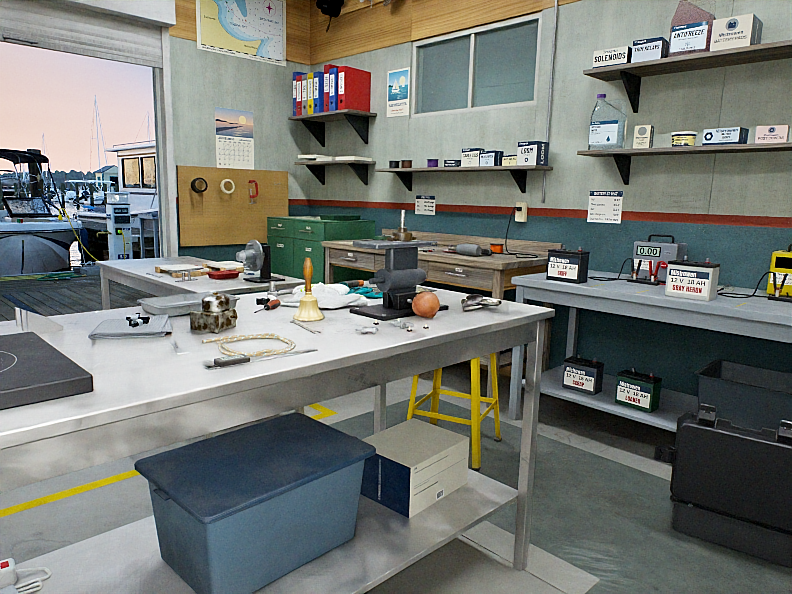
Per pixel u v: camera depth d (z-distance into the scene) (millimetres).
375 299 1814
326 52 4925
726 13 2763
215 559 1260
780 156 2666
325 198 5143
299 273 4644
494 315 1613
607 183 3270
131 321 1295
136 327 1320
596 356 3428
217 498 1274
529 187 3636
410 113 4325
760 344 2804
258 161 4887
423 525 1660
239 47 4623
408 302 1612
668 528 2124
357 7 4564
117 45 3938
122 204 8189
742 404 2445
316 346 1239
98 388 946
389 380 1308
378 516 1700
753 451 1870
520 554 1853
